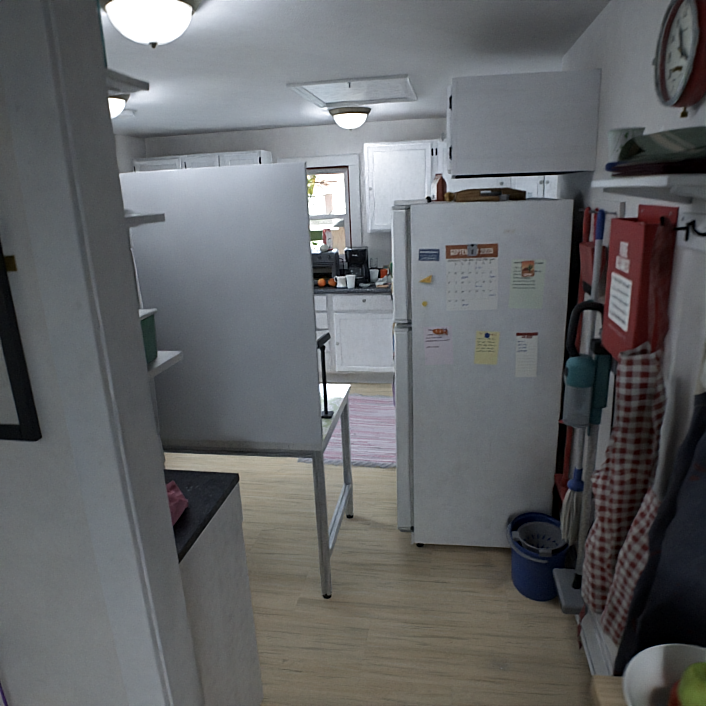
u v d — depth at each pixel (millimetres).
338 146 5138
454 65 2859
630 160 1070
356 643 2182
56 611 1177
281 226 1975
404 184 4838
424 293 2389
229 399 2207
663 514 1123
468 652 2112
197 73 2780
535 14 2036
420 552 2728
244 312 2091
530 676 1988
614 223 1623
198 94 3336
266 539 2886
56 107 837
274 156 5262
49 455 1055
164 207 2022
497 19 2088
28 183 880
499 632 2202
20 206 915
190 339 2158
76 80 870
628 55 1715
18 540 1135
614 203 1828
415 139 5008
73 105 865
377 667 2063
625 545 1403
